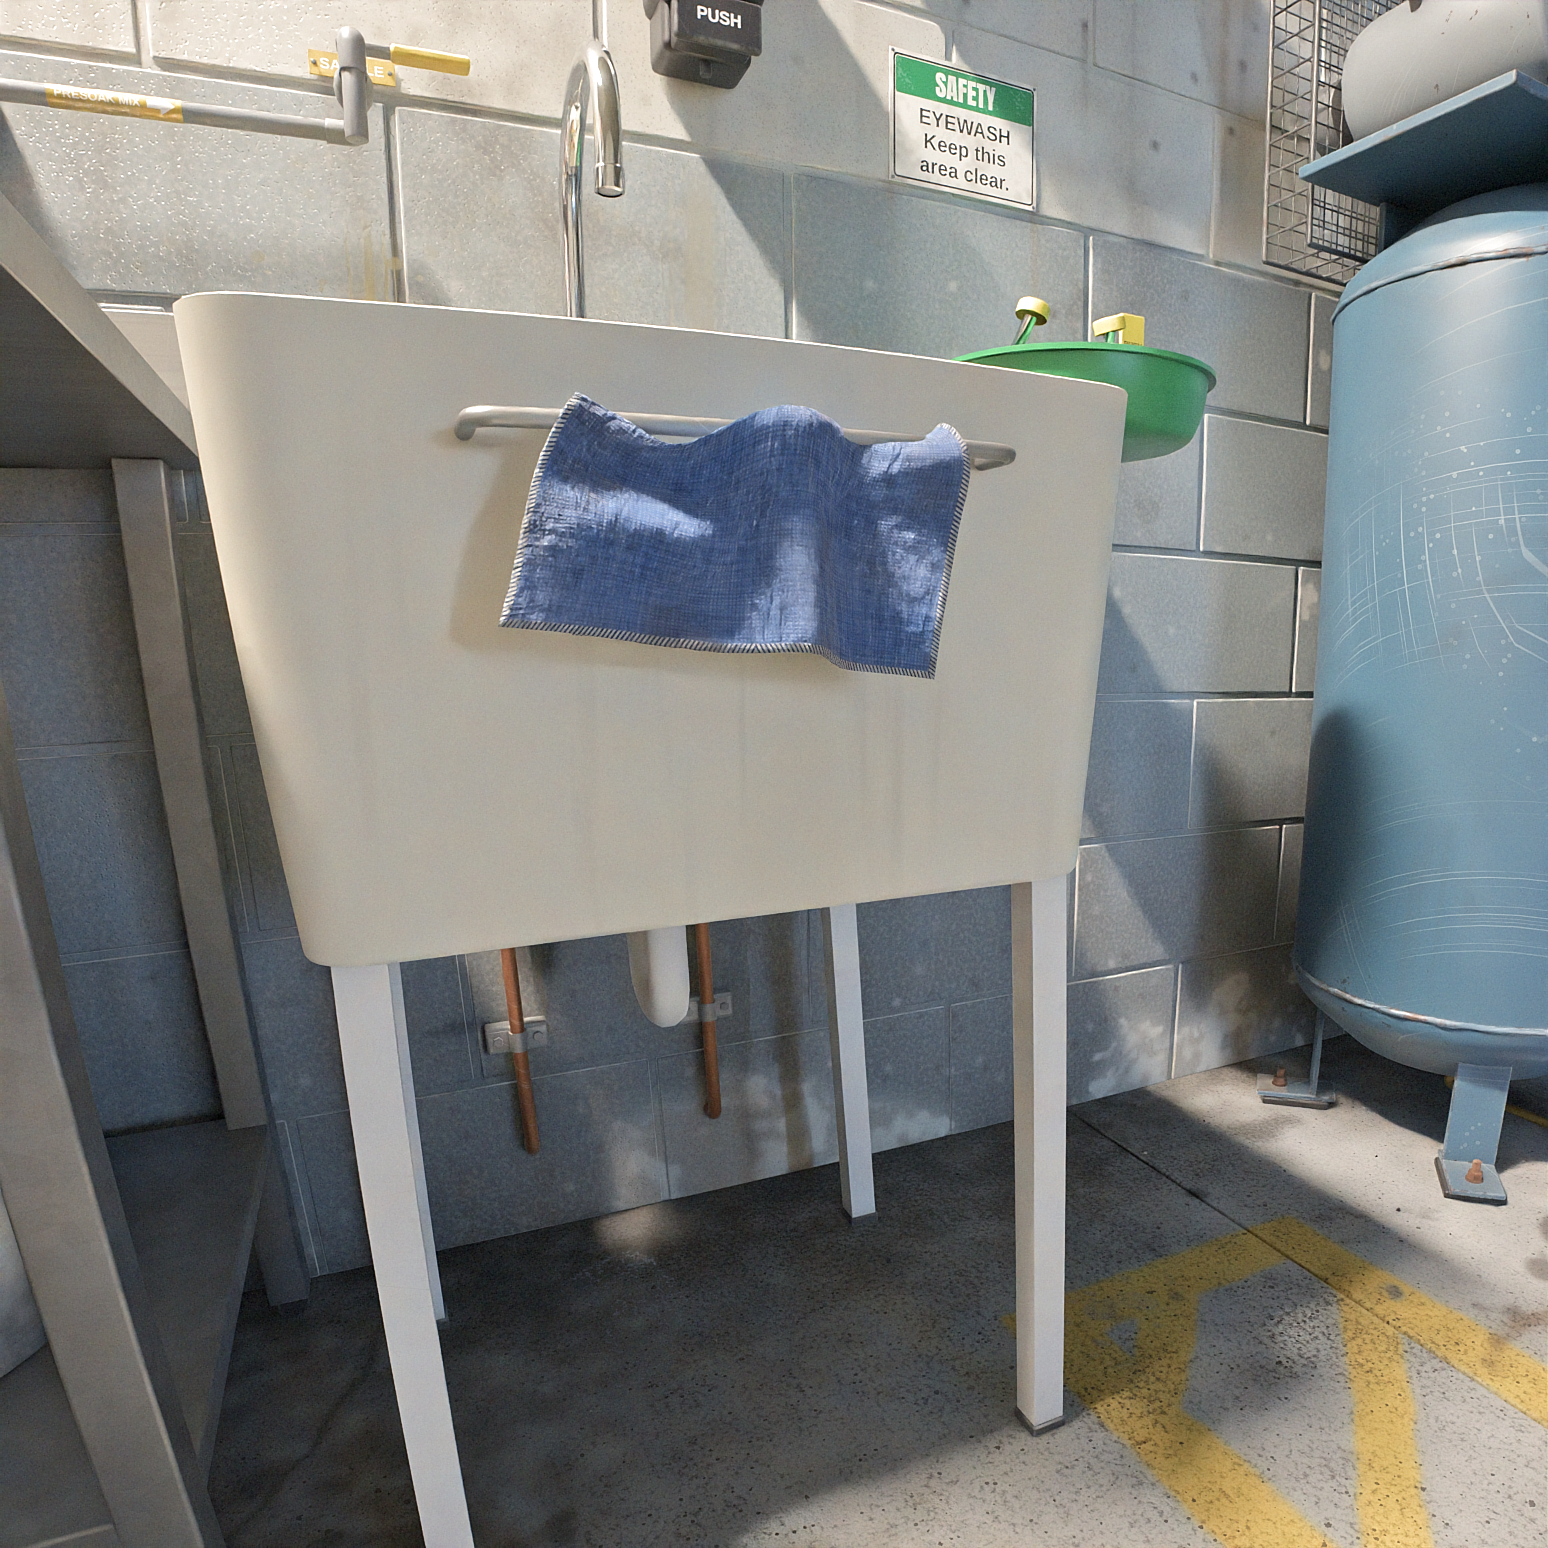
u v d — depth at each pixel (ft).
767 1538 2.632
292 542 1.567
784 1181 4.495
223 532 1.551
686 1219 4.179
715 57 3.142
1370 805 4.298
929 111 3.700
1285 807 5.467
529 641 1.791
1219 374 4.629
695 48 3.084
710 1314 3.575
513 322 1.621
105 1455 1.652
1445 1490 2.755
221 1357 2.182
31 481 2.743
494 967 3.751
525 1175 3.990
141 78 2.619
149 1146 3.083
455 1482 2.177
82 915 3.068
